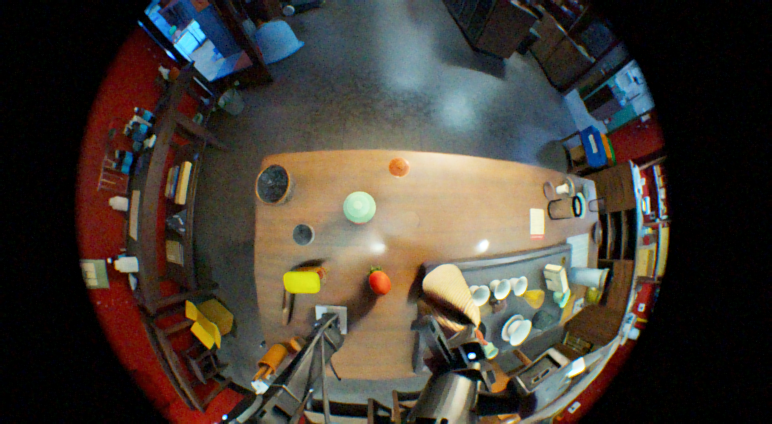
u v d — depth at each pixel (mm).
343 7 1665
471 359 111
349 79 1401
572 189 508
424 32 1538
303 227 438
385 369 444
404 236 507
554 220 508
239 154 1310
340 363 448
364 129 1324
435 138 1314
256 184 453
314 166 536
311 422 719
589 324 639
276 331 462
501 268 451
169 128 617
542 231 503
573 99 1497
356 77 1404
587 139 895
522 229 506
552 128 1367
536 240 499
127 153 393
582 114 1458
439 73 1420
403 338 463
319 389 1018
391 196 523
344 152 542
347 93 1376
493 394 58
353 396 1010
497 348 408
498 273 450
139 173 493
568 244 444
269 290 483
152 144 506
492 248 499
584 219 506
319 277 422
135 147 469
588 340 558
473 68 1449
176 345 654
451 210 517
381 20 1577
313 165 537
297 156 542
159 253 830
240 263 1184
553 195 515
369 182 529
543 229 504
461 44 1518
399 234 508
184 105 994
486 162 538
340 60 1444
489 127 1338
